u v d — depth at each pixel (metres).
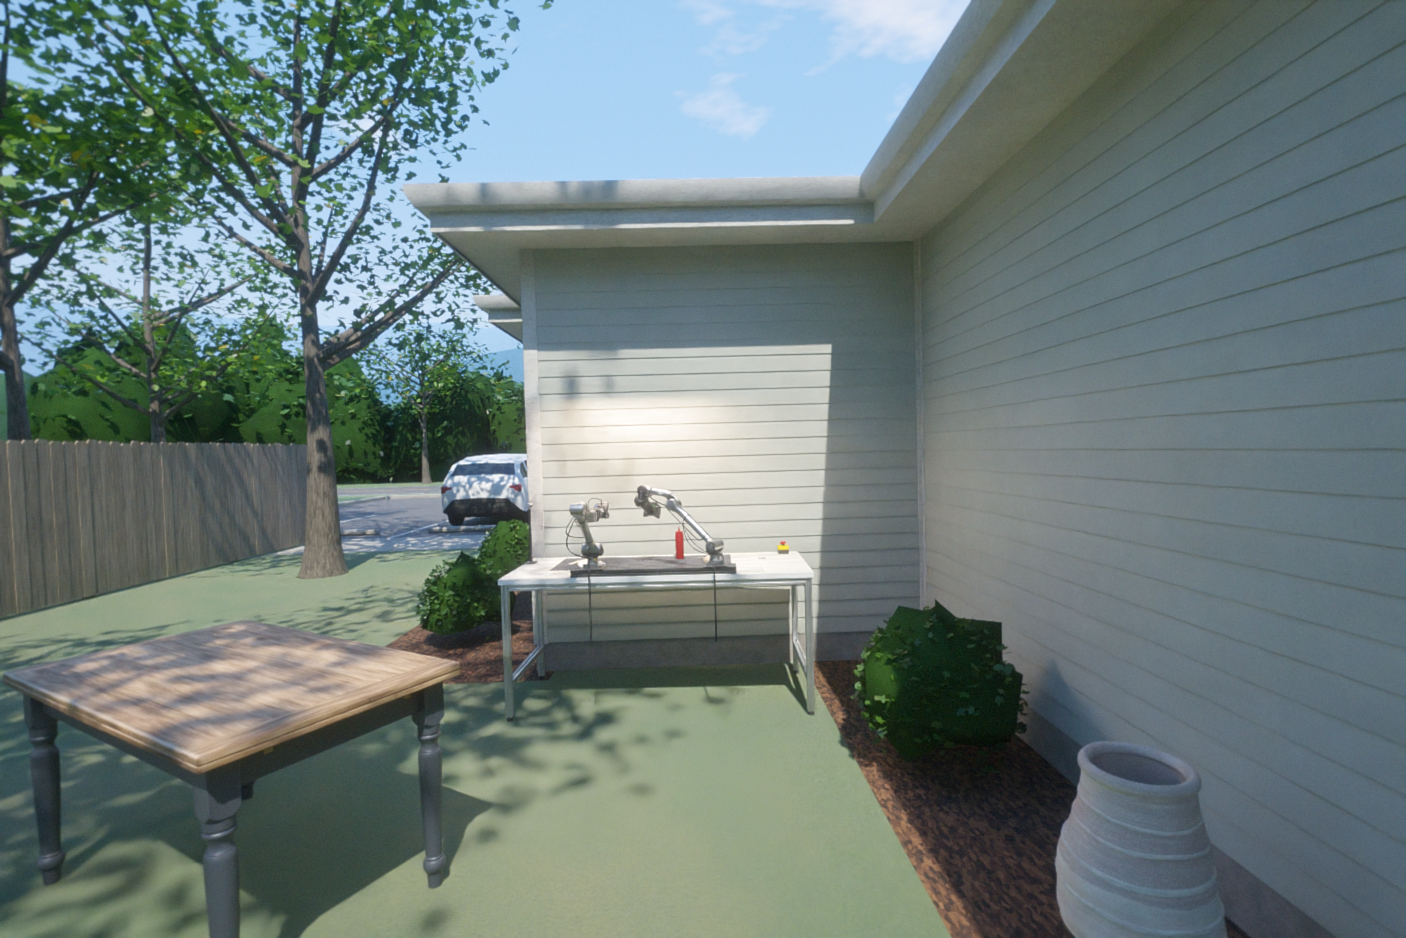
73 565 7.166
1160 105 2.185
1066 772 2.864
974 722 2.684
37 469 6.802
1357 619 1.588
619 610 4.474
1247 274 1.870
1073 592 2.769
